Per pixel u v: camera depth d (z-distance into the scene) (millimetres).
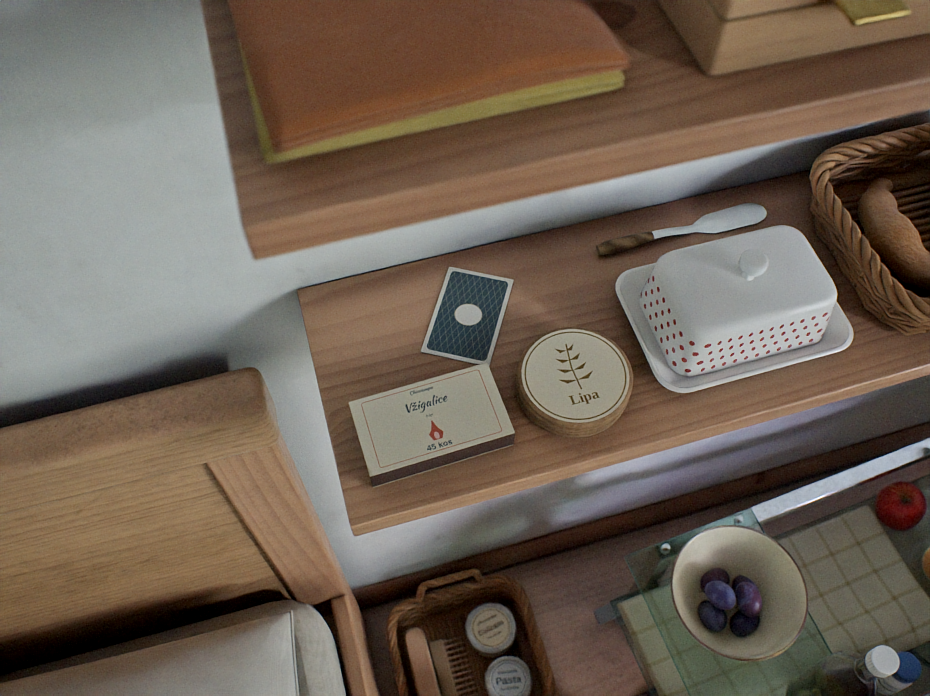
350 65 359
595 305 729
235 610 1193
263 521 942
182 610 1135
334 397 684
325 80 355
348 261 732
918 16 386
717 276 669
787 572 1141
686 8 383
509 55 361
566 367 674
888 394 1422
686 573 1170
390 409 653
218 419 739
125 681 965
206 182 612
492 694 1393
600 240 766
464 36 367
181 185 608
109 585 998
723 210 781
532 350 682
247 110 374
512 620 1454
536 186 367
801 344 693
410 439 640
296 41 368
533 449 659
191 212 632
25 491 738
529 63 359
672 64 387
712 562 1187
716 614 1130
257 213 342
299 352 825
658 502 1541
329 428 670
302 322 786
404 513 634
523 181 362
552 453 657
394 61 360
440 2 383
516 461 654
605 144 361
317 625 1115
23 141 538
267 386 858
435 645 1462
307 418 934
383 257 741
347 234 358
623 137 363
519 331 716
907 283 716
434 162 356
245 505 896
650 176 753
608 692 1436
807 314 659
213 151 591
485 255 758
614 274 746
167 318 726
